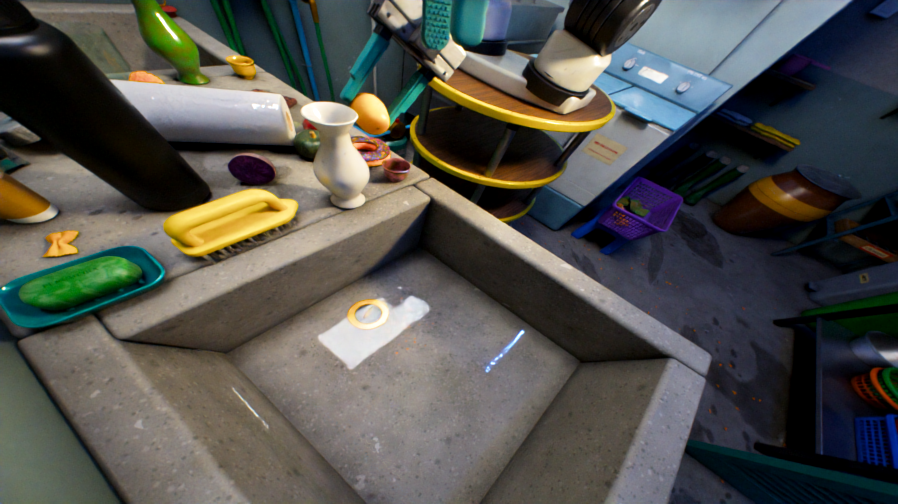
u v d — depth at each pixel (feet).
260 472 0.915
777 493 2.834
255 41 3.189
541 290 1.645
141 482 0.742
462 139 2.892
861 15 4.498
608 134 3.658
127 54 2.526
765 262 6.322
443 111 3.184
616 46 1.691
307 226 1.364
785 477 2.597
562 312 1.670
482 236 1.634
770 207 5.734
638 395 1.271
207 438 0.861
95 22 2.275
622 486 0.965
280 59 3.496
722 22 3.314
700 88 3.585
